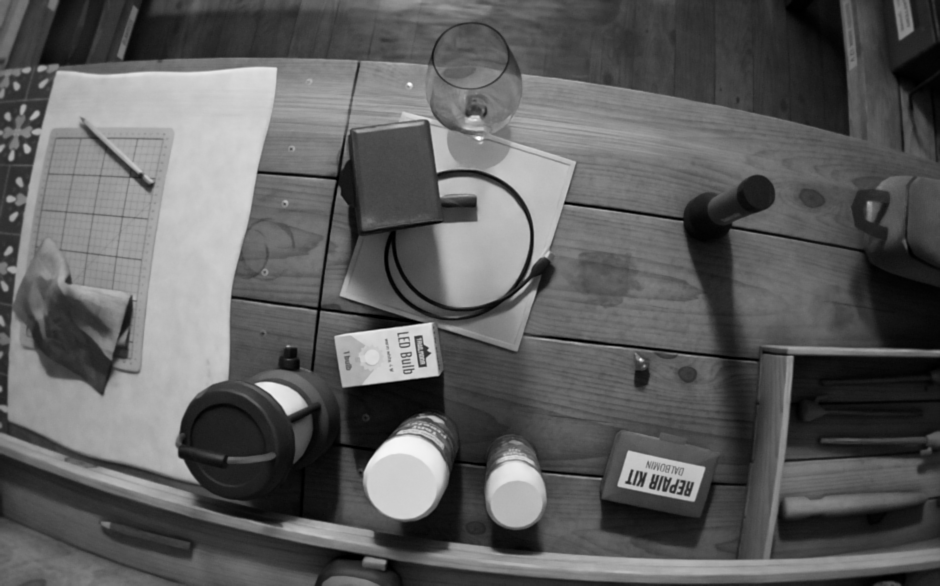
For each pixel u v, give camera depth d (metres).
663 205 0.660
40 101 0.669
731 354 0.654
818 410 0.622
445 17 1.581
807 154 0.661
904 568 0.470
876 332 0.654
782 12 1.578
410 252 0.657
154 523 0.494
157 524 0.494
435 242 0.658
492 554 0.492
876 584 0.474
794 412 0.642
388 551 0.475
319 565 0.492
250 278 0.660
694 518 0.648
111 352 0.644
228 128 0.666
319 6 1.585
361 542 0.477
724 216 0.569
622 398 0.653
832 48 1.574
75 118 0.668
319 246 0.661
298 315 0.658
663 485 0.624
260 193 0.663
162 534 0.493
